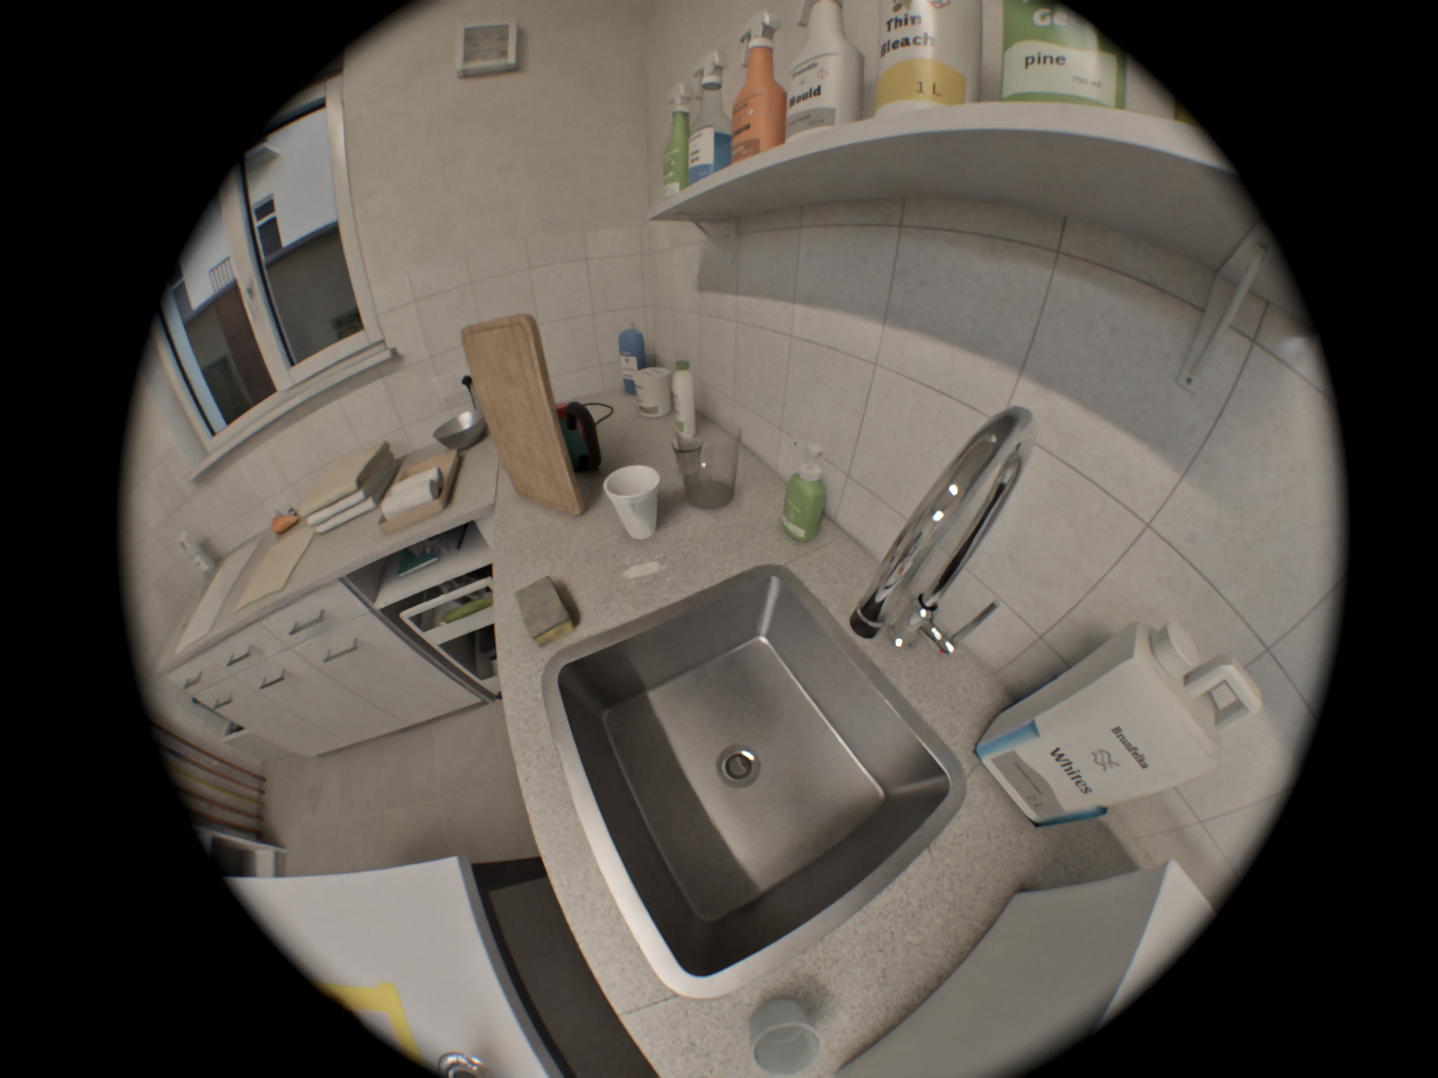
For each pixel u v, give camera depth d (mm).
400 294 554
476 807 744
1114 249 109
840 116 157
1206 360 74
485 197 526
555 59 293
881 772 408
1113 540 205
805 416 594
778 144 244
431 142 310
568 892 186
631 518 515
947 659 395
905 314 341
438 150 341
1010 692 345
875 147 149
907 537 161
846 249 362
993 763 261
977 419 316
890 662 398
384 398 697
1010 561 329
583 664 404
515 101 350
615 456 773
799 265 448
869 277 357
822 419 558
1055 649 285
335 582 459
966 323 279
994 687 354
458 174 429
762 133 231
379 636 604
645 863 270
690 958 164
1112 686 144
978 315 262
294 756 533
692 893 303
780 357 590
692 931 225
